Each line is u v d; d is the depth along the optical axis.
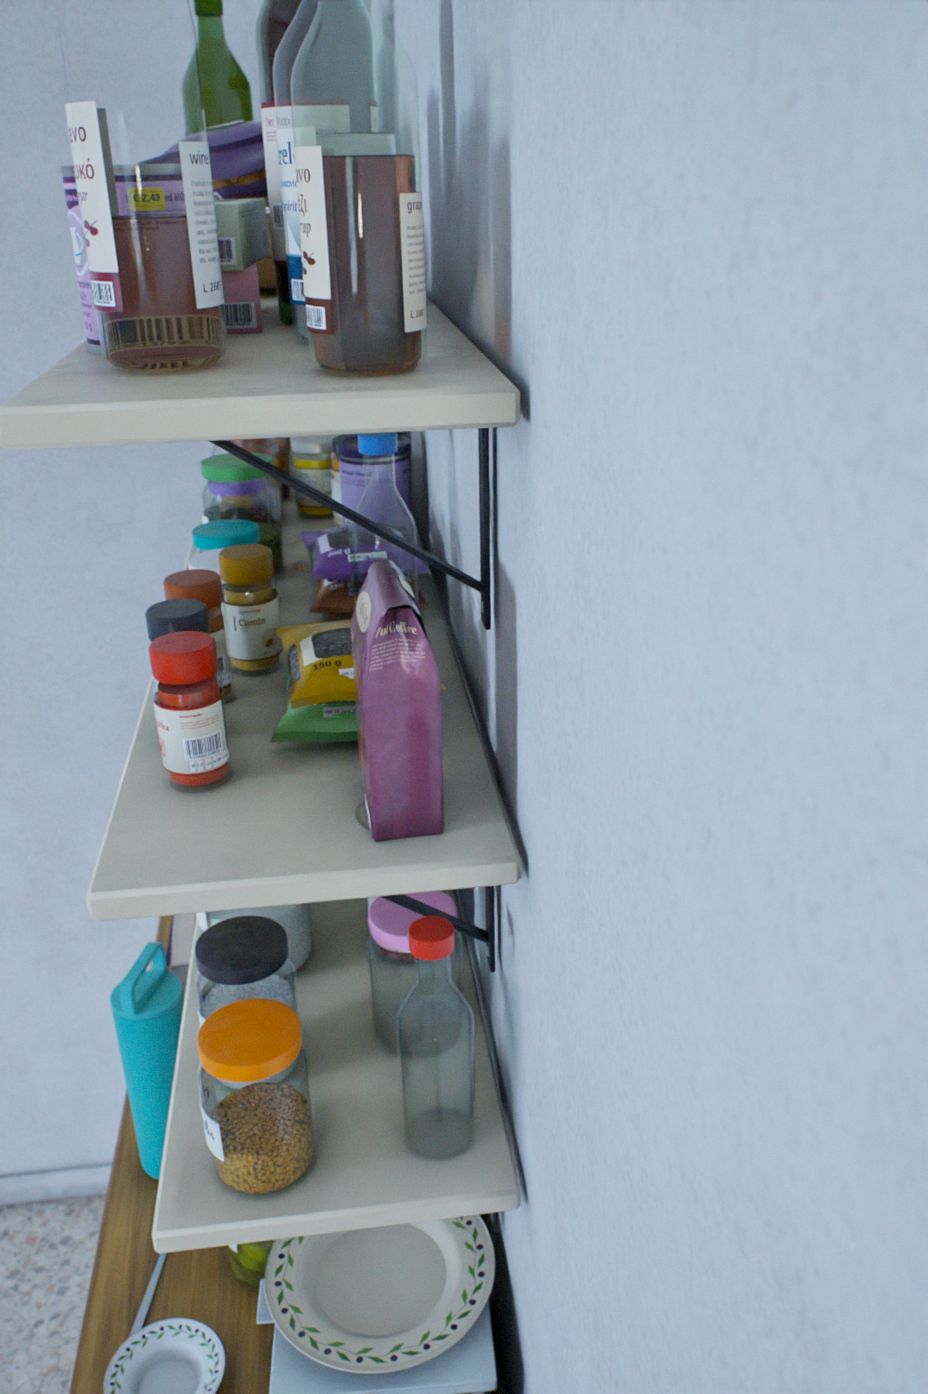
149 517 1.739
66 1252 2.147
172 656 0.706
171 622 0.763
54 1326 2.008
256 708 0.863
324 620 1.029
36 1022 2.093
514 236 0.572
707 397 0.305
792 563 0.257
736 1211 0.331
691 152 0.303
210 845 0.688
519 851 0.710
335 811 0.722
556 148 0.463
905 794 0.213
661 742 0.374
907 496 0.204
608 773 0.453
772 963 0.288
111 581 1.772
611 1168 0.502
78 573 1.760
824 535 0.239
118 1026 1.139
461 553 0.906
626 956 0.445
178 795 0.744
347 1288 0.939
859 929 0.236
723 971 0.327
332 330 0.577
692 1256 0.381
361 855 0.675
